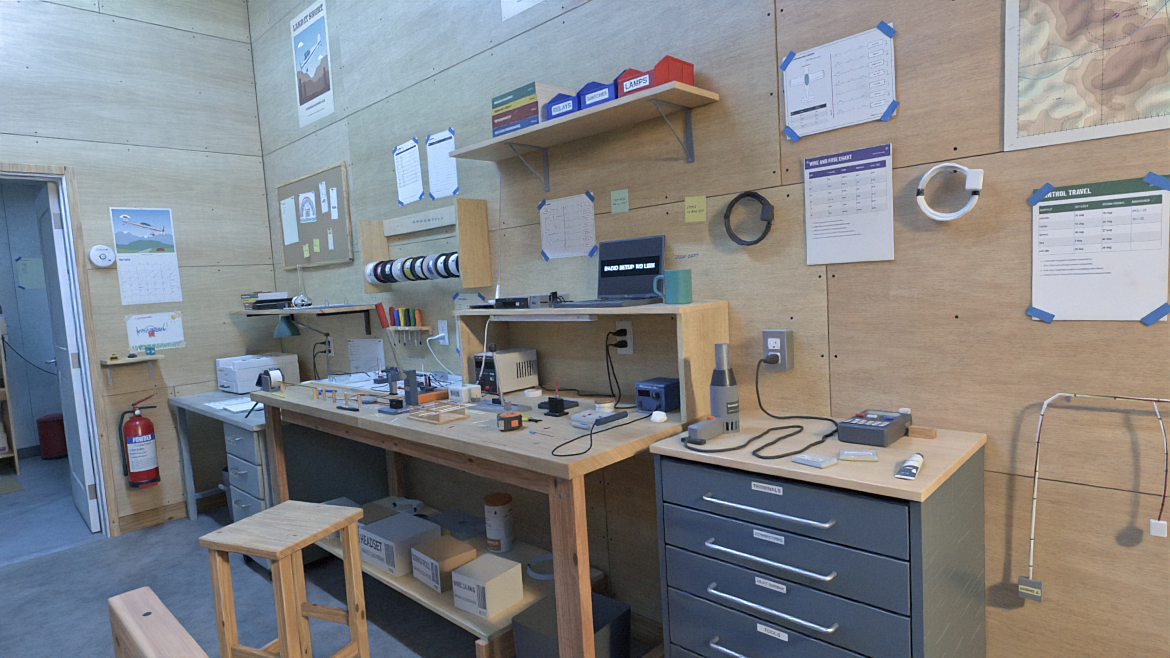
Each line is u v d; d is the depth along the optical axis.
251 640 2.459
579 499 1.499
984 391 1.464
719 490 1.428
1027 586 1.414
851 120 1.604
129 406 3.709
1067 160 1.318
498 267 2.444
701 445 1.510
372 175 3.259
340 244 3.553
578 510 1.497
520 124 2.142
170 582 3.015
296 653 1.762
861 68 1.575
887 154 1.551
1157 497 1.273
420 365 3.127
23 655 2.452
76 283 3.526
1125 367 1.287
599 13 2.129
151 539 3.582
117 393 3.667
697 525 1.480
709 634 1.488
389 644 2.373
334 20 3.370
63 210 3.530
